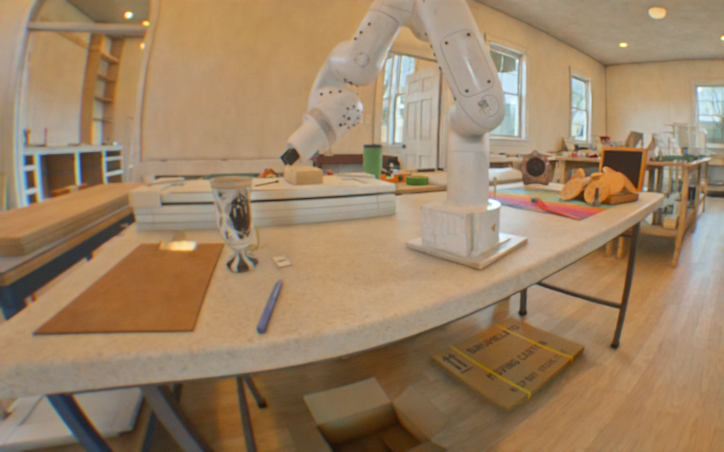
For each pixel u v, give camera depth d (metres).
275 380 0.631
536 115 5.403
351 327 0.256
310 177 0.675
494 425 0.716
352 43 0.461
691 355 0.981
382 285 0.371
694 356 0.966
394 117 5.275
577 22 4.920
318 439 0.372
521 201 1.085
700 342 1.062
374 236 0.588
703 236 2.842
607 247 2.545
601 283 1.980
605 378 0.961
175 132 1.346
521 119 5.194
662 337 1.198
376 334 0.277
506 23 4.728
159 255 0.195
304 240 0.488
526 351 1.165
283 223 0.552
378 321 0.283
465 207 0.535
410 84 4.452
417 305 0.331
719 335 1.065
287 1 2.165
